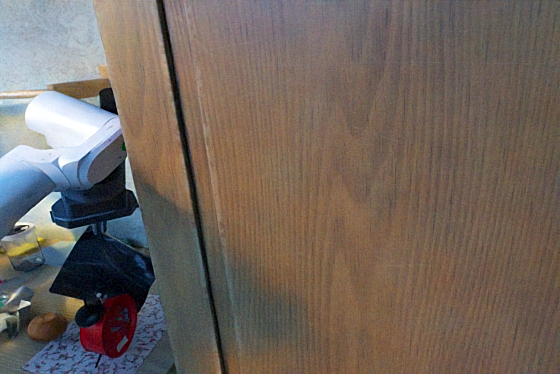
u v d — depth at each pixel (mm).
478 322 366
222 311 456
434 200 336
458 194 328
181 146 383
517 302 349
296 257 395
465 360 385
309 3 307
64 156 445
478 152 312
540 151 300
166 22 349
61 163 443
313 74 325
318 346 429
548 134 294
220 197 394
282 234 390
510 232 328
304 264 395
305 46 319
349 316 403
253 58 334
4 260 1099
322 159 350
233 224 401
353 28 304
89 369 683
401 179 337
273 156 362
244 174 377
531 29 274
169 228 424
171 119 375
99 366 688
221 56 341
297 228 383
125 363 692
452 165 321
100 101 531
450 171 323
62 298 901
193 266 434
